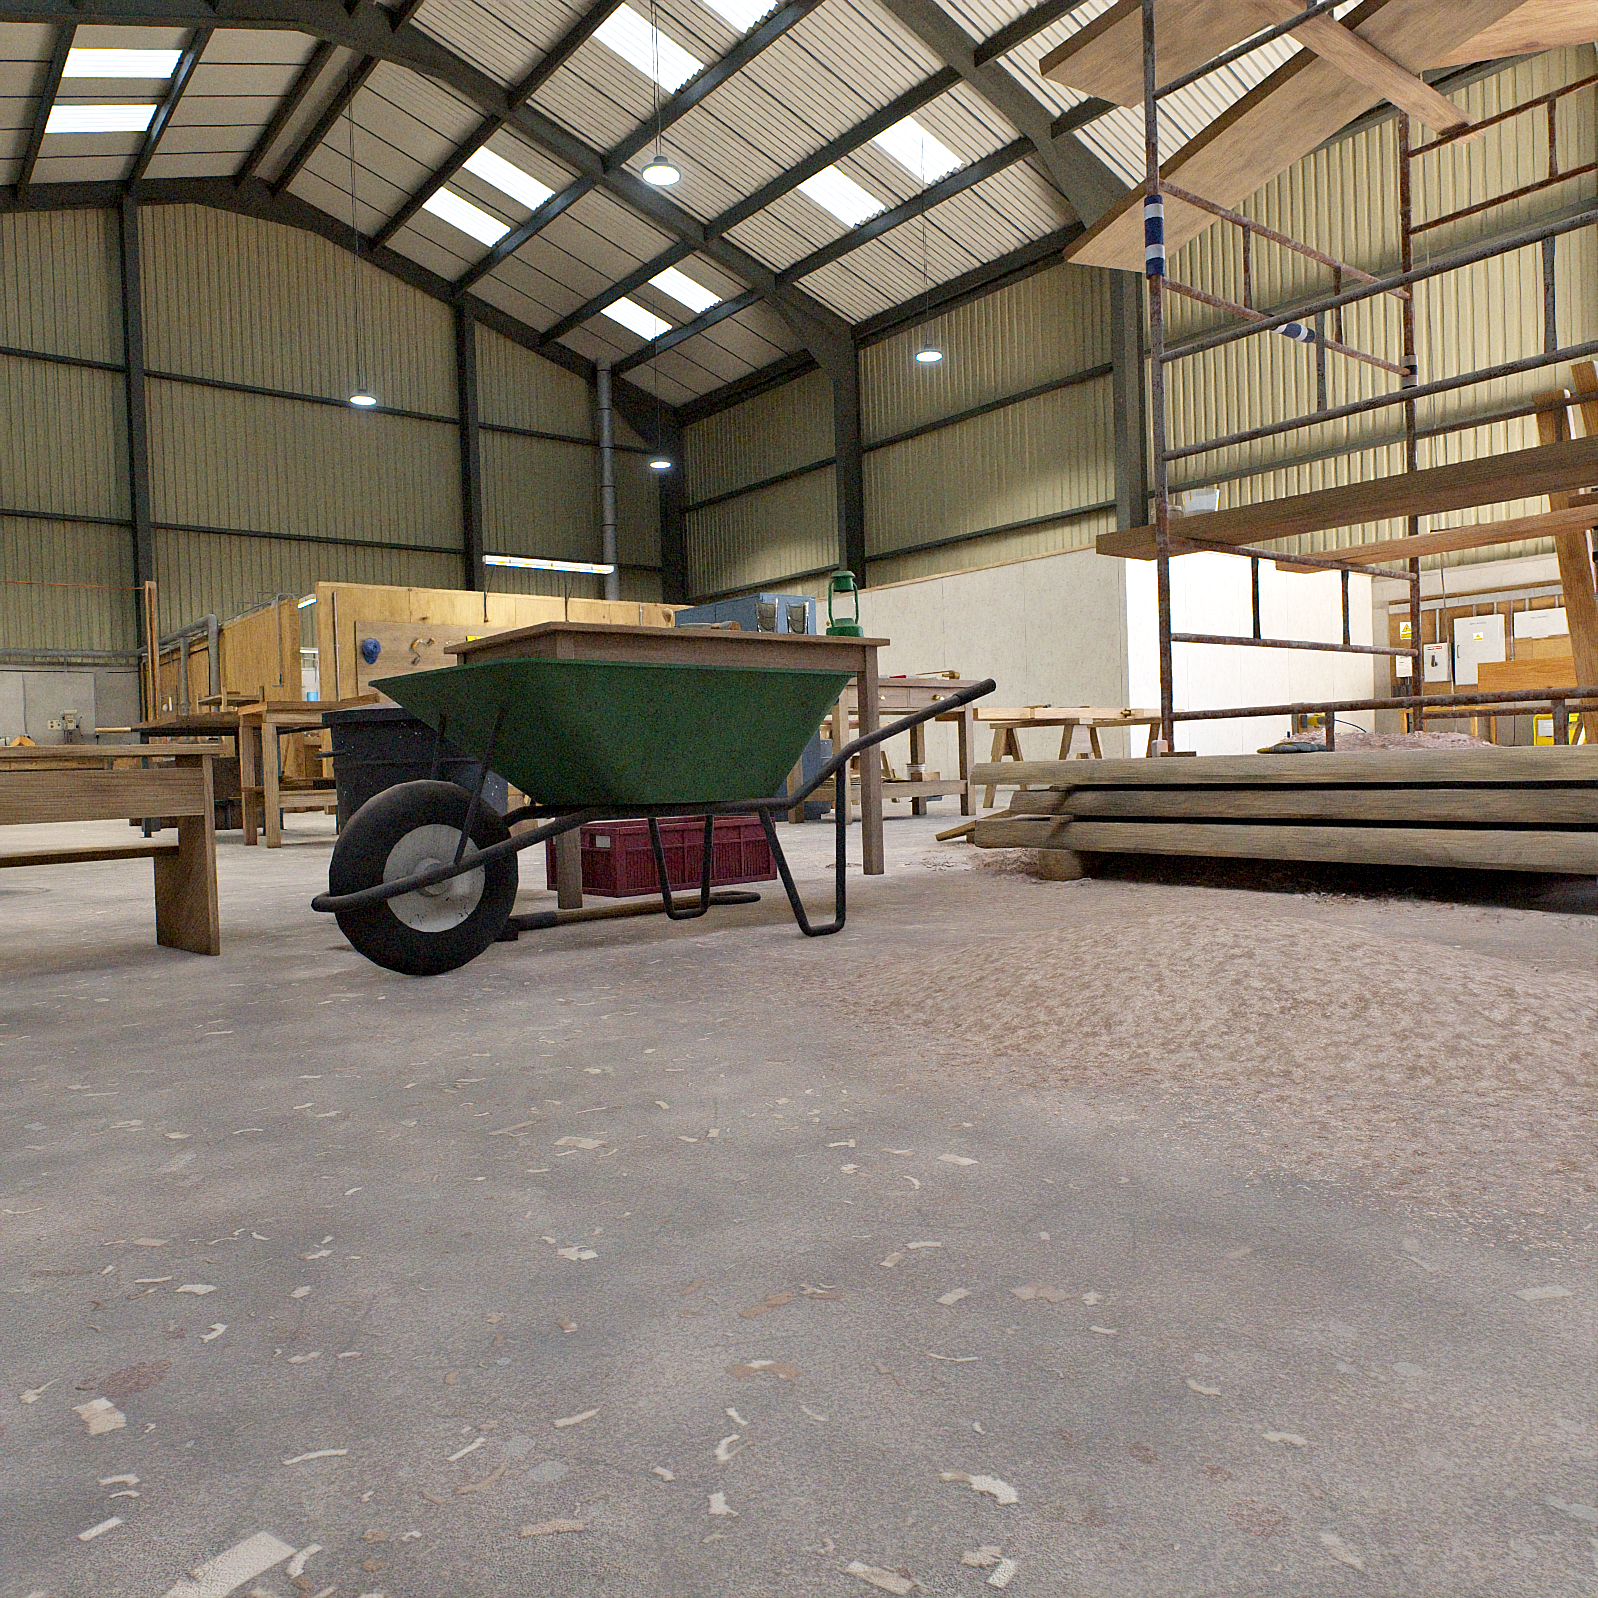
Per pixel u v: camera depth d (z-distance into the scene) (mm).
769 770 2509
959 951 2037
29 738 19158
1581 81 4840
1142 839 3314
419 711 2418
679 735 2313
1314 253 4882
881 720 14572
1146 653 11940
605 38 16388
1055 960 1748
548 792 2460
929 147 17140
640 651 3360
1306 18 3763
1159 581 4244
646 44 16311
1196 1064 1386
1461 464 3597
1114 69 4754
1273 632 13396
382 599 12814
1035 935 1999
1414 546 4722
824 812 8712
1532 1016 1408
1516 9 4520
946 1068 1430
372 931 2121
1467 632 13780
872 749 3886
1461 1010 1429
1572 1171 1019
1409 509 3944
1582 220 3192
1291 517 4014
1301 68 4790
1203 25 4484
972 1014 1643
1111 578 11879
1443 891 2938
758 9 15326
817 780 2589
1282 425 3868
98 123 17850
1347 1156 1075
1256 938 1678
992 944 2009
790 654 3690
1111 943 1764
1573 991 1509
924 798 8082
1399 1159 1062
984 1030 1582
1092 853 3572
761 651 3621
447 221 21395
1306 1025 1425
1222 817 3504
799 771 7418
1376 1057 1343
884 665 14494
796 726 2508
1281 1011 1465
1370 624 14772
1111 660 11916
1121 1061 1426
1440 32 4588
